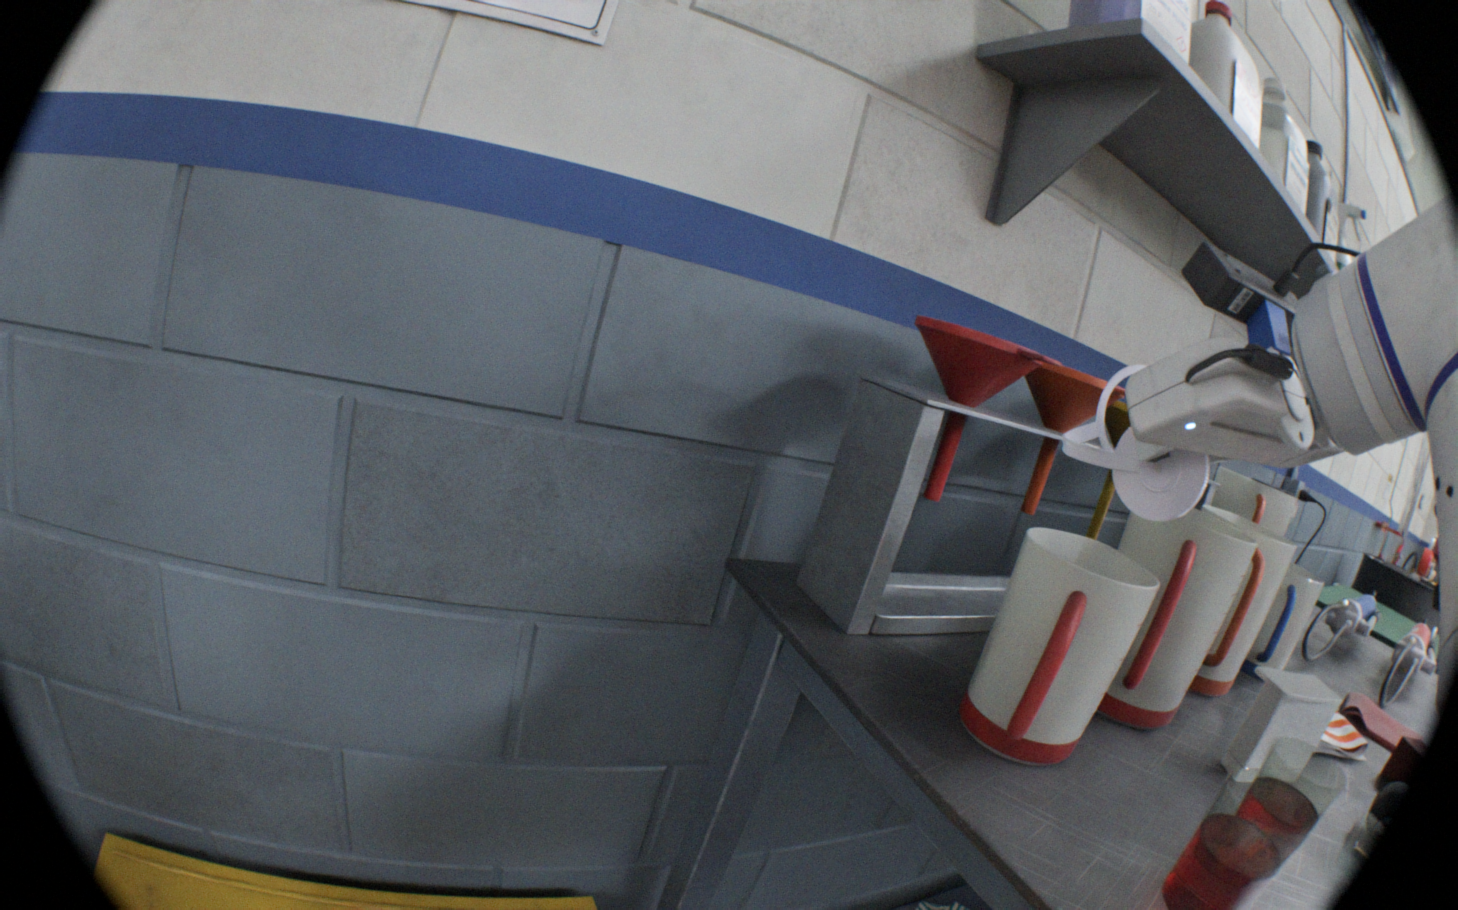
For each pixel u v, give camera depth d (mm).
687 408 656
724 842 714
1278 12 896
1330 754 459
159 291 435
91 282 396
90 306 401
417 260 524
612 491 651
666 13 535
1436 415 160
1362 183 1244
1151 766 432
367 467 555
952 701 499
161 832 537
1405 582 1475
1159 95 543
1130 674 456
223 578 523
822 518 646
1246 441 314
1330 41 1029
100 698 478
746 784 693
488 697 663
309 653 574
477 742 673
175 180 411
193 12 364
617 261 591
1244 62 605
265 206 456
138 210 401
